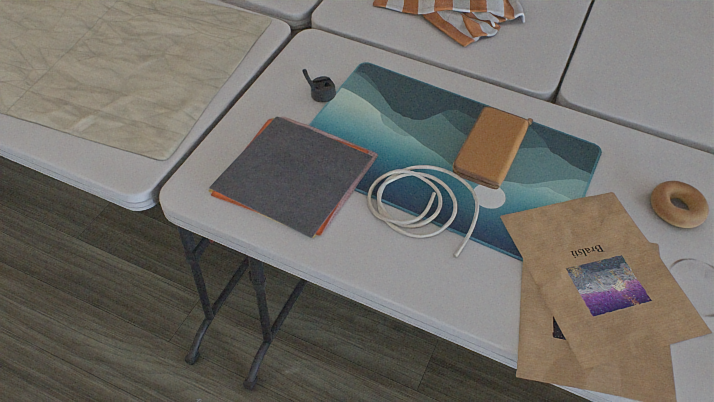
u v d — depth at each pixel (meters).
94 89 1.359
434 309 1.059
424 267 1.111
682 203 1.225
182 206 1.176
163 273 2.075
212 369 1.873
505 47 1.513
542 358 1.009
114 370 1.860
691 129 1.357
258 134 1.293
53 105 1.322
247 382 1.822
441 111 1.359
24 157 1.256
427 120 1.340
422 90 1.399
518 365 1.003
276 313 1.998
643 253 1.144
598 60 1.494
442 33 1.538
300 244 1.132
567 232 1.163
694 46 1.542
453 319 1.049
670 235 1.175
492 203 1.203
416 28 1.547
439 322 1.047
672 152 1.311
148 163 1.240
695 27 1.592
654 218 1.199
